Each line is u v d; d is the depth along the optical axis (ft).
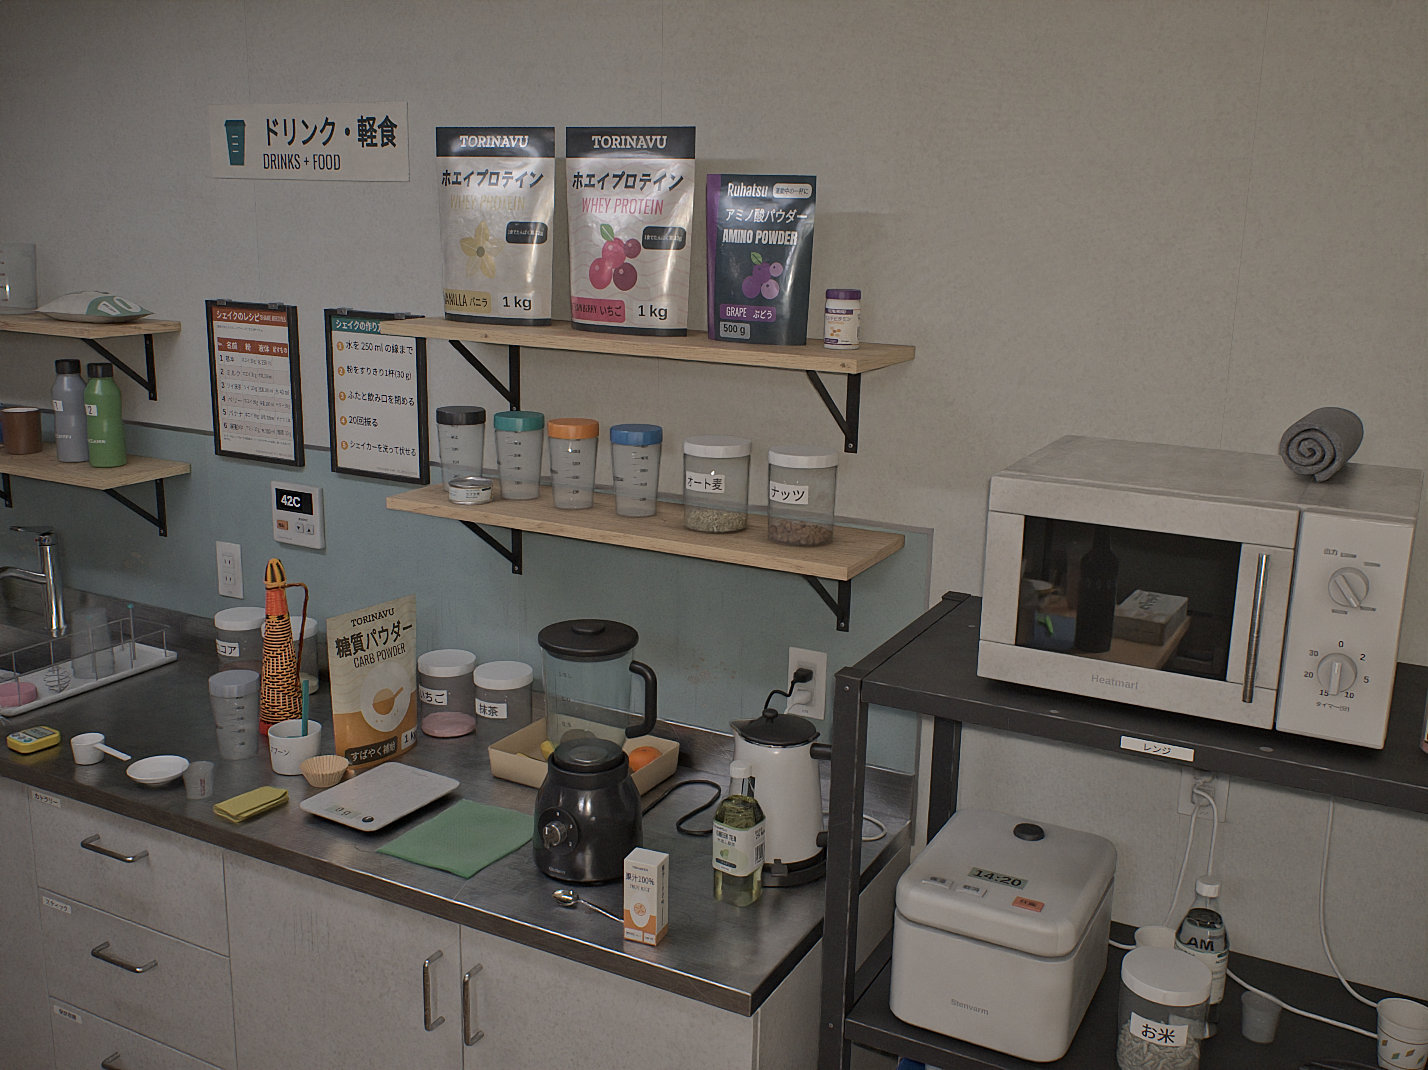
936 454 6.987
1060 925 5.563
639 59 7.329
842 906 5.890
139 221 9.323
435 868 6.773
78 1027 8.173
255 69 8.583
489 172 7.409
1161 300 6.328
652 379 7.682
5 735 8.274
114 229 9.452
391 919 6.741
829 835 5.851
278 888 7.087
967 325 6.779
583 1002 6.261
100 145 9.354
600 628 6.549
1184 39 6.066
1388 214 5.830
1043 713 5.307
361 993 6.949
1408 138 5.740
